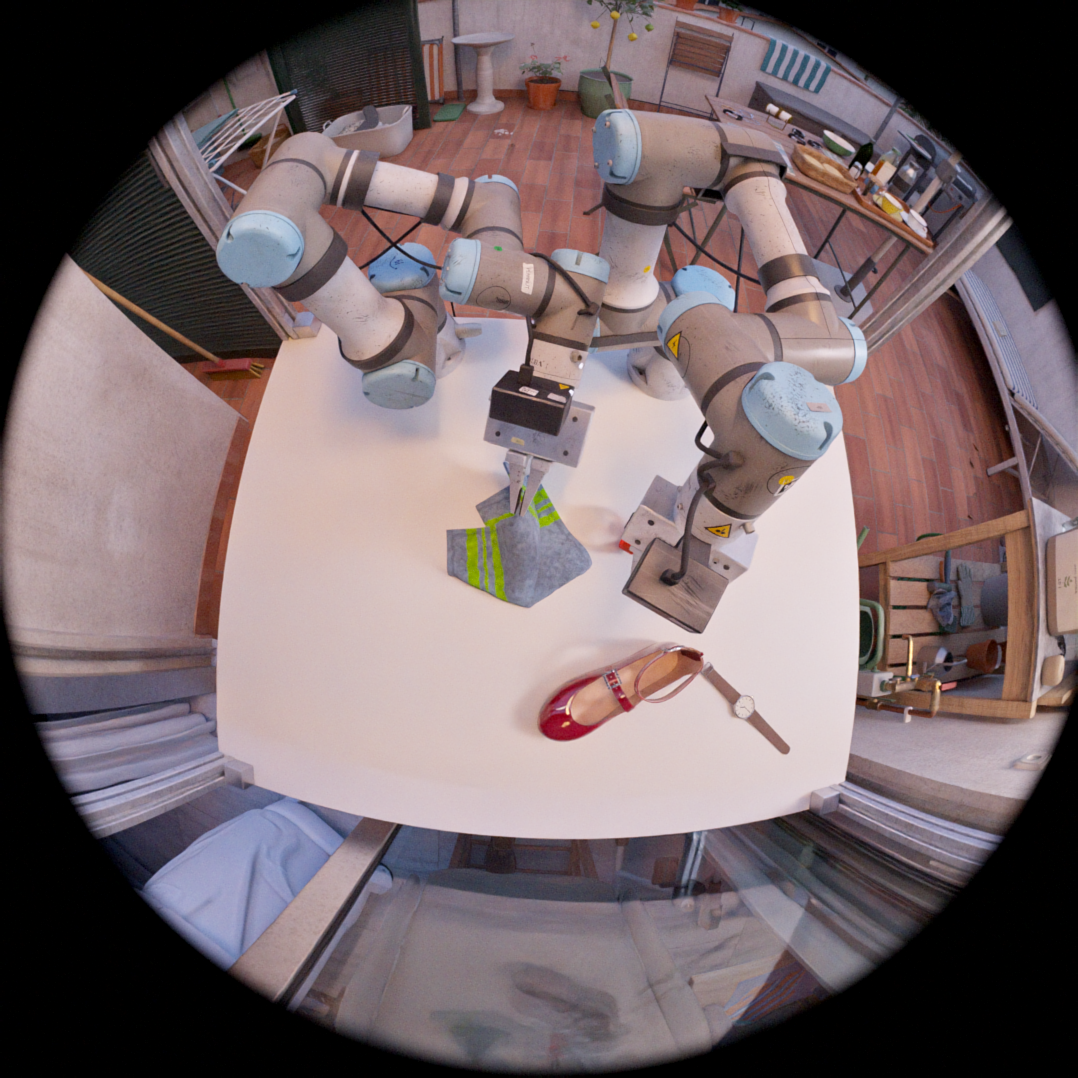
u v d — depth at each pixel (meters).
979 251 0.252
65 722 0.482
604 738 0.533
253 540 0.563
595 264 0.349
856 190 0.854
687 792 0.518
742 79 1.525
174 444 0.963
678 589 0.288
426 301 0.464
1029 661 0.483
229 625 0.531
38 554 0.436
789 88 1.446
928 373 1.627
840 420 0.200
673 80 1.704
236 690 0.510
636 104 1.981
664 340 0.293
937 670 0.942
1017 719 0.490
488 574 0.561
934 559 1.128
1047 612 0.465
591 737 0.533
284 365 0.632
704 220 1.711
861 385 1.544
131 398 0.739
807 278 0.264
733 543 0.333
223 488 1.239
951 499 1.459
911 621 1.073
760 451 0.221
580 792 0.514
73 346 0.462
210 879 0.472
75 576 0.578
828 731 0.544
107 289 0.579
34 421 0.381
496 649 0.553
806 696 0.556
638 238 0.347
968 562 1.138
